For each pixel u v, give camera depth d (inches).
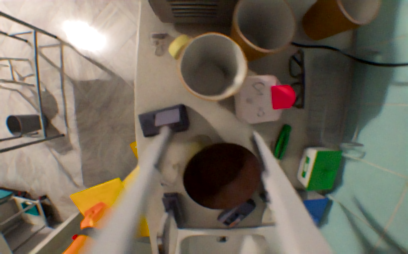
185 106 11.74
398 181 7.11
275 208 2.01
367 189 9.06
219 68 11.00
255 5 7.17
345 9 7.85
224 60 9.29
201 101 11.66
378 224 7.88
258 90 9.90
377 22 8.24
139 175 2.23
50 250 24.73
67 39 41.08
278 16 7.19
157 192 13.39
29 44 41.01
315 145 12.39
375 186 8.50
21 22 29.50
